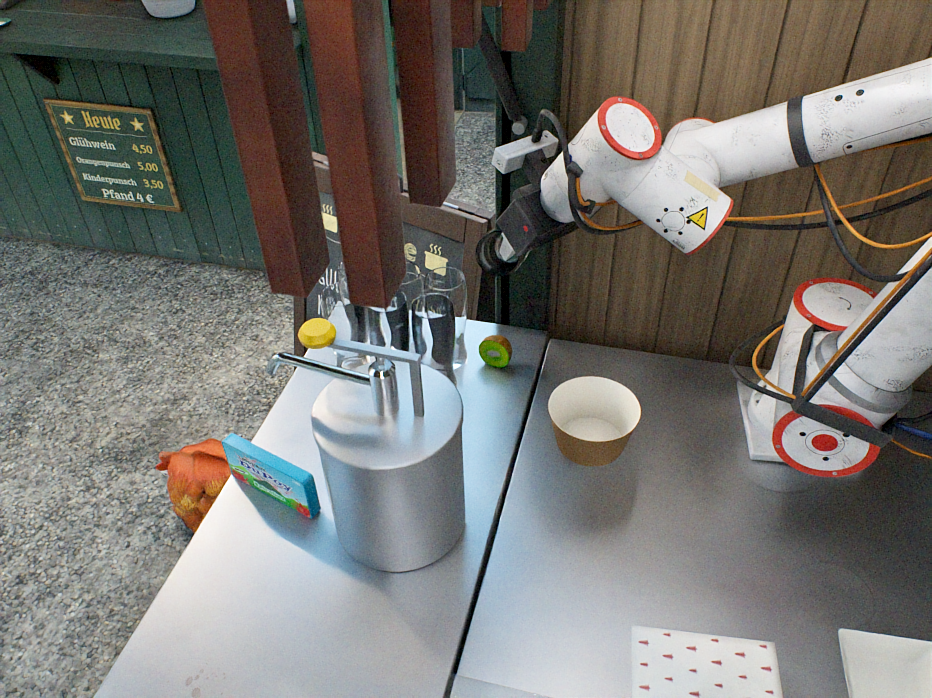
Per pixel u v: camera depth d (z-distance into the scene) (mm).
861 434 921
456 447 954
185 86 2643
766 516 1082
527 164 1012
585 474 1144
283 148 250
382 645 956
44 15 2680
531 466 1158
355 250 265
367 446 911
